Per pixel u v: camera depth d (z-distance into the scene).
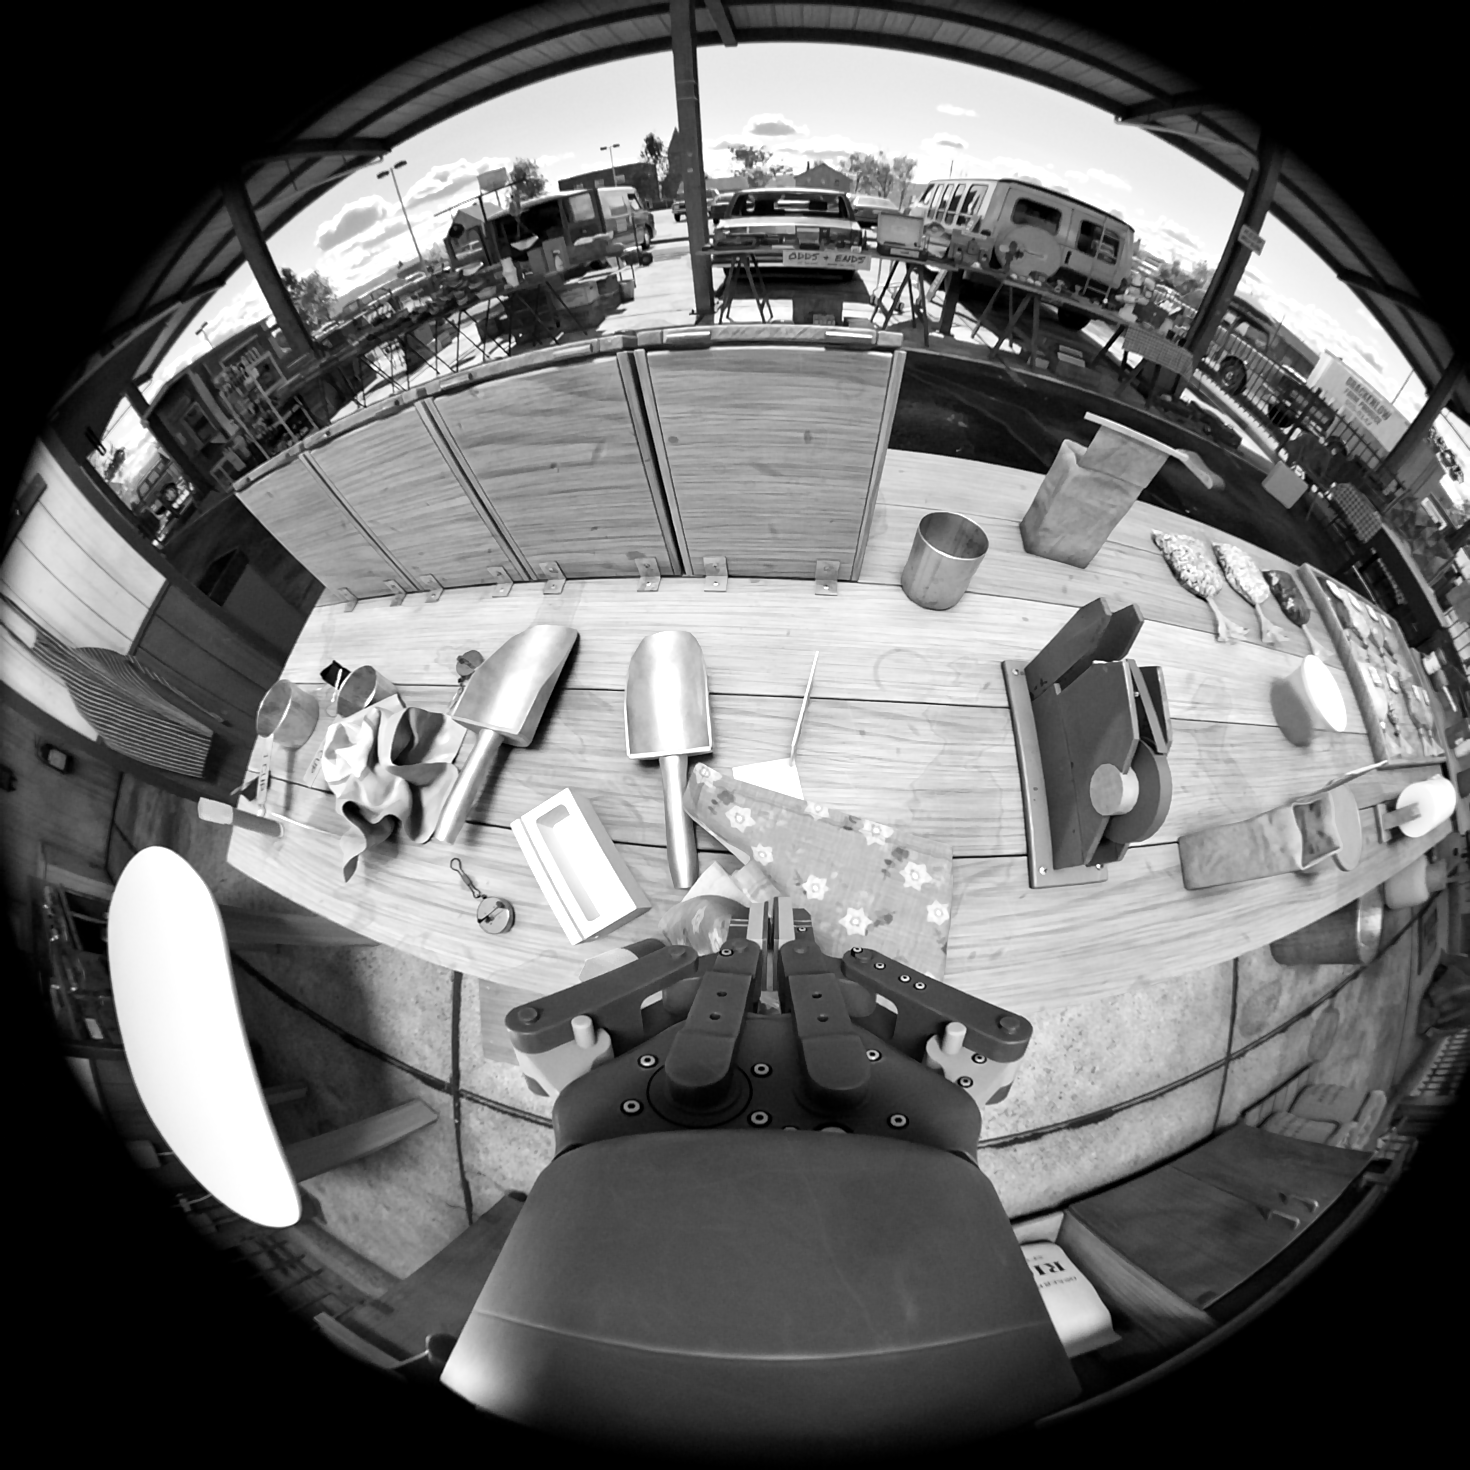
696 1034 0.076
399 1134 0.584
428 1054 0.857
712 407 0.264
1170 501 1.909
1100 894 0.306
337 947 0.964
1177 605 0.442
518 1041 0.074
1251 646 0.420
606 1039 0.085
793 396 0.254
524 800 0.346
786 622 0.418
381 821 0.311
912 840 0.331
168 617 0.591
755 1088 0.068
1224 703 0.382
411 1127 0.641
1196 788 0.341
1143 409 2.575
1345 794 0.248
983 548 0.372
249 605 1.061
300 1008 0.835
